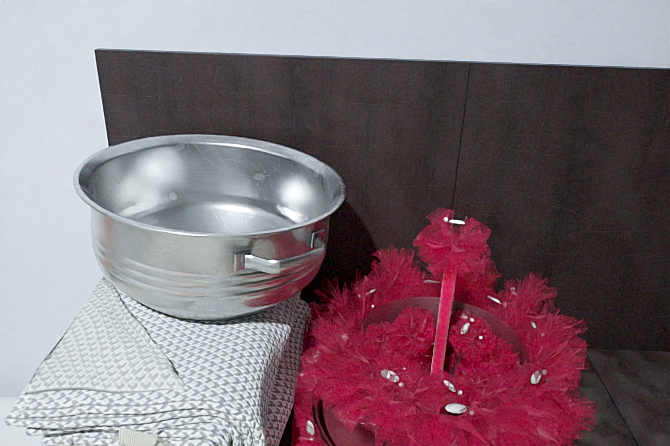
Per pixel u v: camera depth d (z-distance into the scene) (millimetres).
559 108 977
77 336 729
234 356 704
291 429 914
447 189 1048
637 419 955
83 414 624
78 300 1211
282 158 946
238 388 665
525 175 1031
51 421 622
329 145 1018
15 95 1016
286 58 955
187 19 950
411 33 949
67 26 961
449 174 1035
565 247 1091
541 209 1059
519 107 979
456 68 954
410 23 942
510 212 1064
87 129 1041
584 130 993
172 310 709
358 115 993
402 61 952
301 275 759
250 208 1001
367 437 896
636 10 922
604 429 933
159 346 708
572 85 960
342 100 983
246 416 641
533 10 927
